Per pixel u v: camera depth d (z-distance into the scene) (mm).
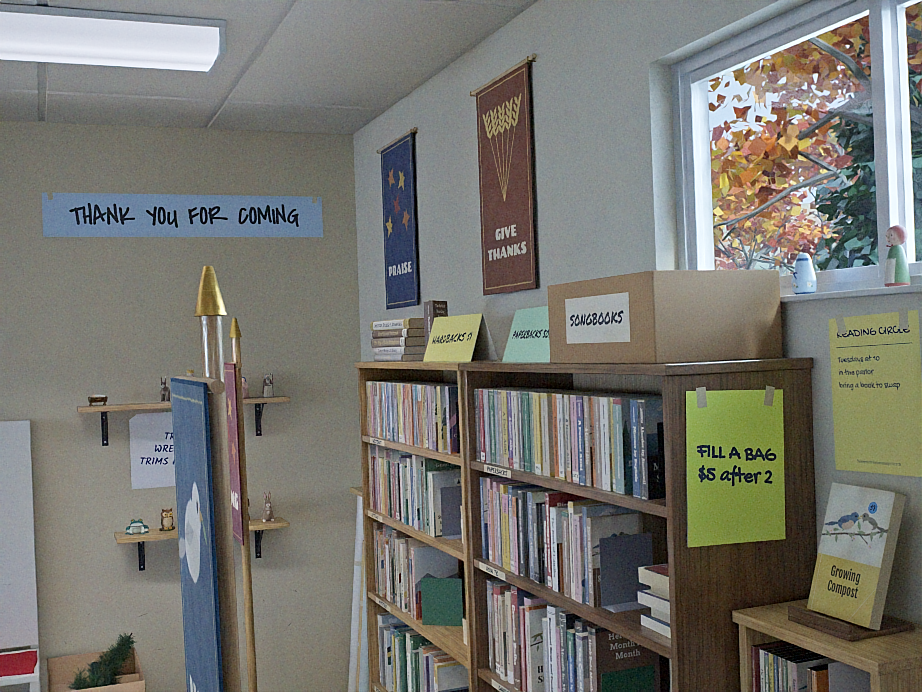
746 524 1773
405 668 3165
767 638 1744
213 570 1102
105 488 4031
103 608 4022
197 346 4170
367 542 3397
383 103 3860
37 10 2637
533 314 2399
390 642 3286
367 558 3397
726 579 1761
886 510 1586
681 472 1730
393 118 3922
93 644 4007
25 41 2657
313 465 4340
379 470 3304
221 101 3765
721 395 1760
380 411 3259
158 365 4112
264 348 4270
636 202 2356
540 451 2218
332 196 4385
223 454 1244
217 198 4206
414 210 3695
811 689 1592
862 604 1580
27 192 3940
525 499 2322
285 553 4291
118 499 4049
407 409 3014
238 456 2979
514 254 2930
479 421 2518
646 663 2087
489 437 2470
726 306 1828
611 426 1945
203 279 1243
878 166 1763
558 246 2716
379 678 3406
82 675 3923
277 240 4296
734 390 1770
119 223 4061
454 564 3057
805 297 1816
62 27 2661
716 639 1752
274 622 4270
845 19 1823
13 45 2679
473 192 3230
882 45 1745
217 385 1086
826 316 1797
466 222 3291
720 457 1757
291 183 4321
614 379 2457
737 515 1767
